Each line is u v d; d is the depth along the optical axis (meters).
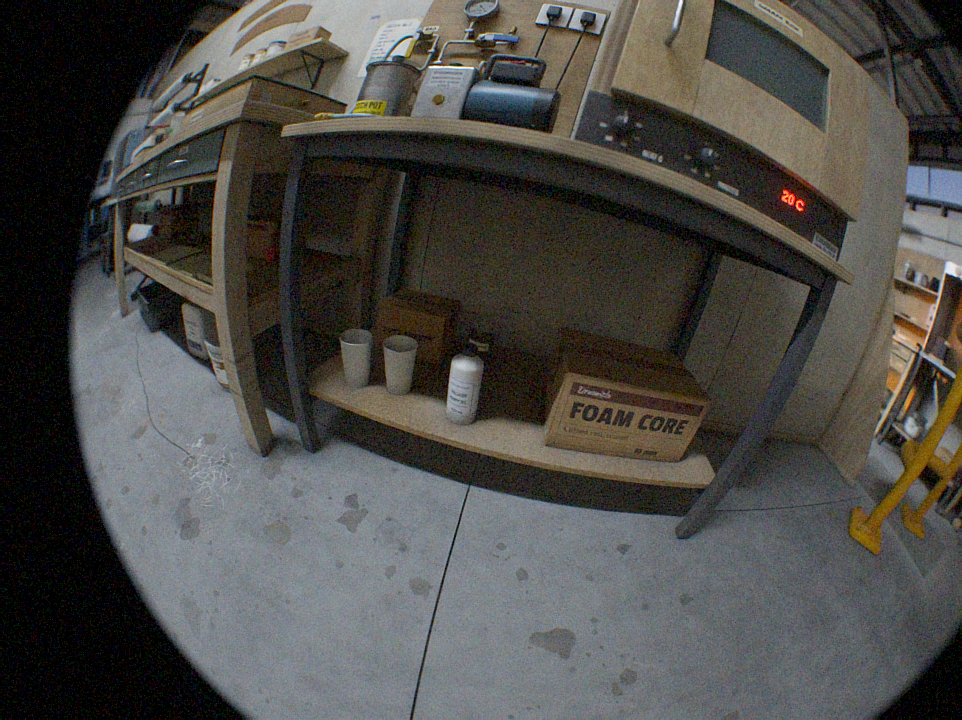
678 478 0.713
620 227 1.036
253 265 0.637
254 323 0.502
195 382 0.565
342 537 0.485
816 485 1.053
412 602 0.421
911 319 1.711
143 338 0.464
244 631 0.142
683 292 1.117
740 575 0.619
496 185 0.925
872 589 0.439
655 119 0.403
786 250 0.459
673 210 0.446
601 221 1.030
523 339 1.189
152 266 0.383
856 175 0.373
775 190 0.434
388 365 0.690
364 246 0.944
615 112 0.402
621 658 0.396
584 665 0.376
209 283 0.447
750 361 1.220
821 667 0.248
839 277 0.443
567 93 0.623
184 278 0.418
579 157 0.390
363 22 0.643
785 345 1.192
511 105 0.455
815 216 0.444
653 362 0.827
